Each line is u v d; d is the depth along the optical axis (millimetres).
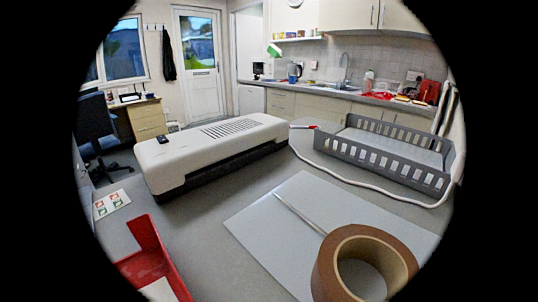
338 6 1441
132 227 188
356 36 1679
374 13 1260
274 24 2348
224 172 366
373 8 1231
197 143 334
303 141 549
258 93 2141
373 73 1633
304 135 594
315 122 723
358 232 195
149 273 182
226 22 3033
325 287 142
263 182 361
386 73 1593
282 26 2269
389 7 1155
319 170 403
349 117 637
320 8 1563
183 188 308
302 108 1788
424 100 1178
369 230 197
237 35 3138
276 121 463
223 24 3009
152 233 209
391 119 1228
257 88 2126
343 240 187
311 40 2017
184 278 187
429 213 273
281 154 470
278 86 1876
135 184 341
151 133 2152
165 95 2762
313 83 1989
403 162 335
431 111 991
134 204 290
